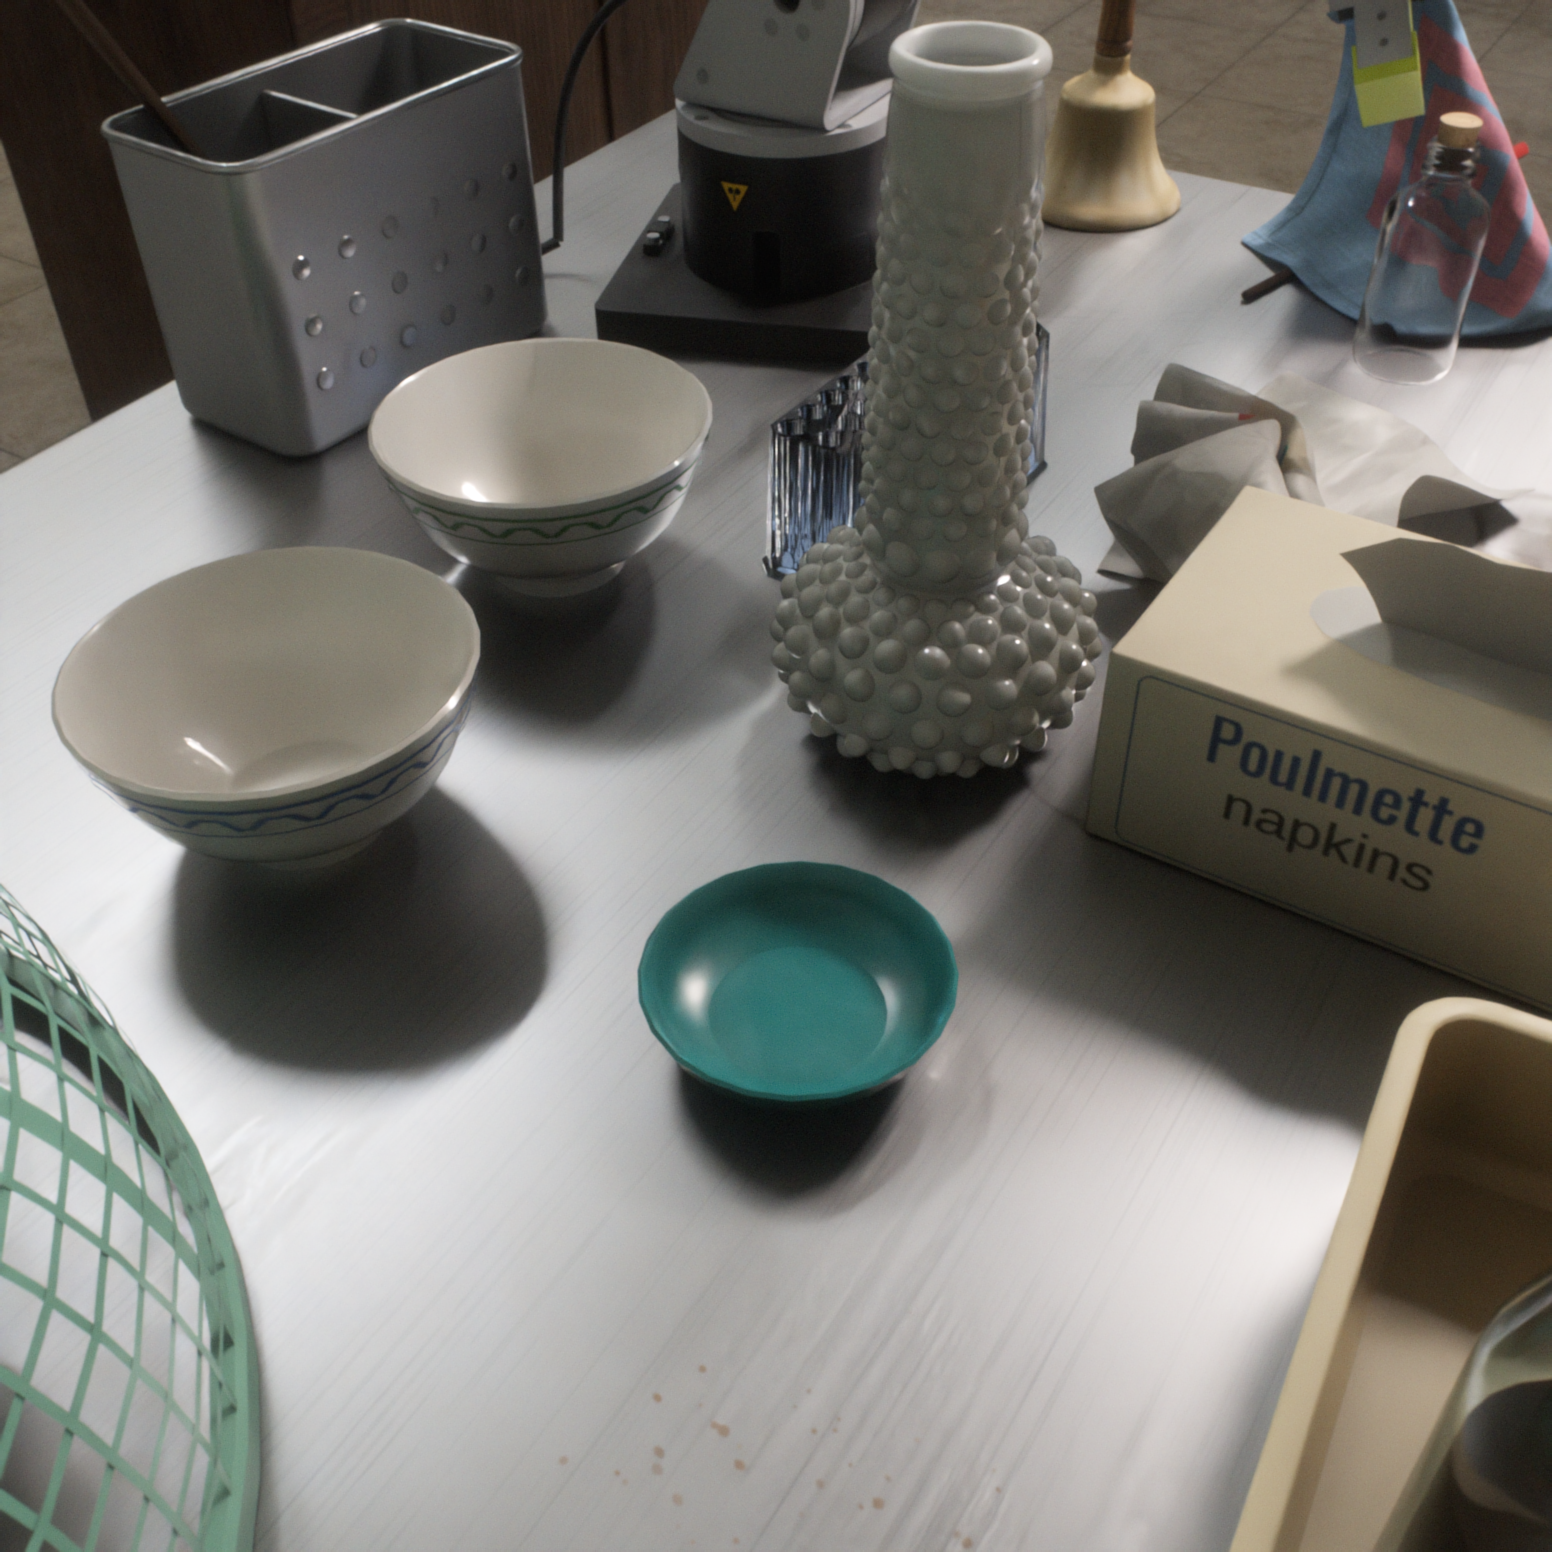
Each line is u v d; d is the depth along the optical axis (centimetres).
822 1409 34.7
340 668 50.4
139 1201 31.4
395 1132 40.2
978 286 40.9
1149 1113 40.4
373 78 68.6
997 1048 42.0
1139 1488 33.4
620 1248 37.7
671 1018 41.5
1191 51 325.4
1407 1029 35.8
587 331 72.3
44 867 47.4
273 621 49.9
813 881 44.2
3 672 54.3
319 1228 38.2
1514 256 69.2
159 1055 42.1
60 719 43.4
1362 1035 42.1
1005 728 47.3
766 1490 33.5
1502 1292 36.2
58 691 44.3
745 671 53.9
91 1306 36.8
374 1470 33.9
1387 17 57.8
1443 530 59.6
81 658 45.7
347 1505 33.3
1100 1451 34.0
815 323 69.2
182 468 64.0
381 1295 36.9
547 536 52.0
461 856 47.5
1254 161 282.5
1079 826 48.1
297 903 46.2
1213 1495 33.3
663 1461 33.9
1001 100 38.3
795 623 49.0
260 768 49.1
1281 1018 42.6
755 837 47.9
